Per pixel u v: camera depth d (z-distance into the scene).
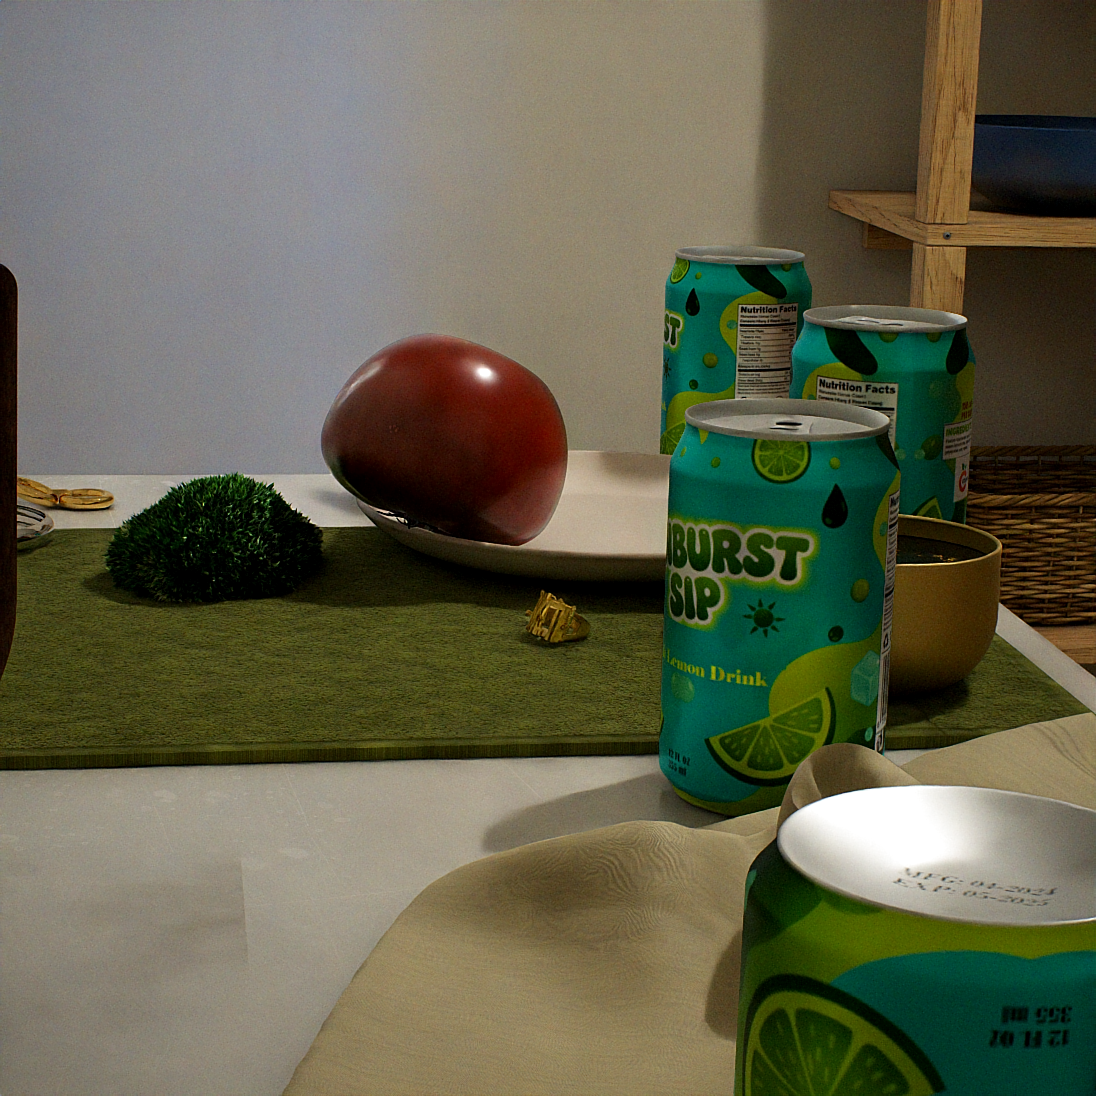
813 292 2.520
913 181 2.509
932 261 2.179
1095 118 2.414
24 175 2.381
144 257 2.415
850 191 2.480
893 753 0.789
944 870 0.377
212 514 0.946
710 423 0.733
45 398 2.432
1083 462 2.549
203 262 2.424
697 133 2.466
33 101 2.367
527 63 2.426
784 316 1.119
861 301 2.529
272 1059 0.557
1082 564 2.322
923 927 0.342
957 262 2.182
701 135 2.467
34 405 2.432
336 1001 0.589
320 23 2.389
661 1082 0.544
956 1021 0.339
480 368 0.949
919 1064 0.342
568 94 2.439
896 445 0.885
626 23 2.431
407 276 2.456
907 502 0.891
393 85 2.412
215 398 2.456
